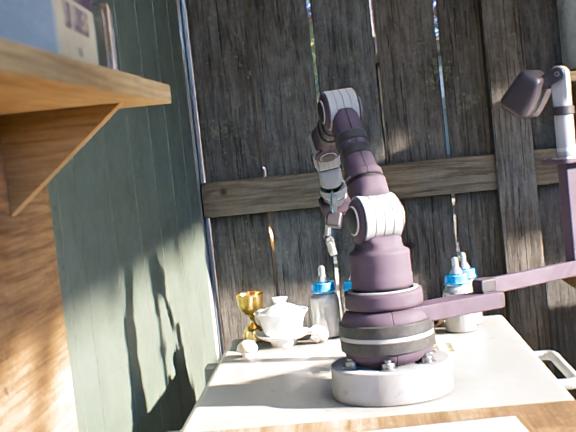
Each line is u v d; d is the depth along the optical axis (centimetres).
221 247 256.8
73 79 72.3
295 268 256.1
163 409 181.7
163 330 189.8
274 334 190.0
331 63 251.8
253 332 197.8
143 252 178.4
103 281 149.3
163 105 214.2
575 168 160.8
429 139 251.9
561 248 252.0
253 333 197.7
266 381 165.0
